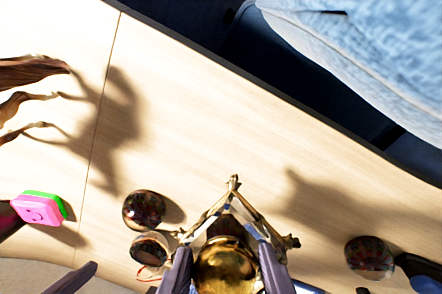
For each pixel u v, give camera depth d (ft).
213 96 0.914
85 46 0.866
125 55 0.868
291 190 1.138
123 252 1.731
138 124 1.040
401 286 1.468
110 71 0.913
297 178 1.090
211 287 0.586
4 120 0.809
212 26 3.031
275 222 1.289
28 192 1.424
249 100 0.903
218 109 0.943
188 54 0.835
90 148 1.165
